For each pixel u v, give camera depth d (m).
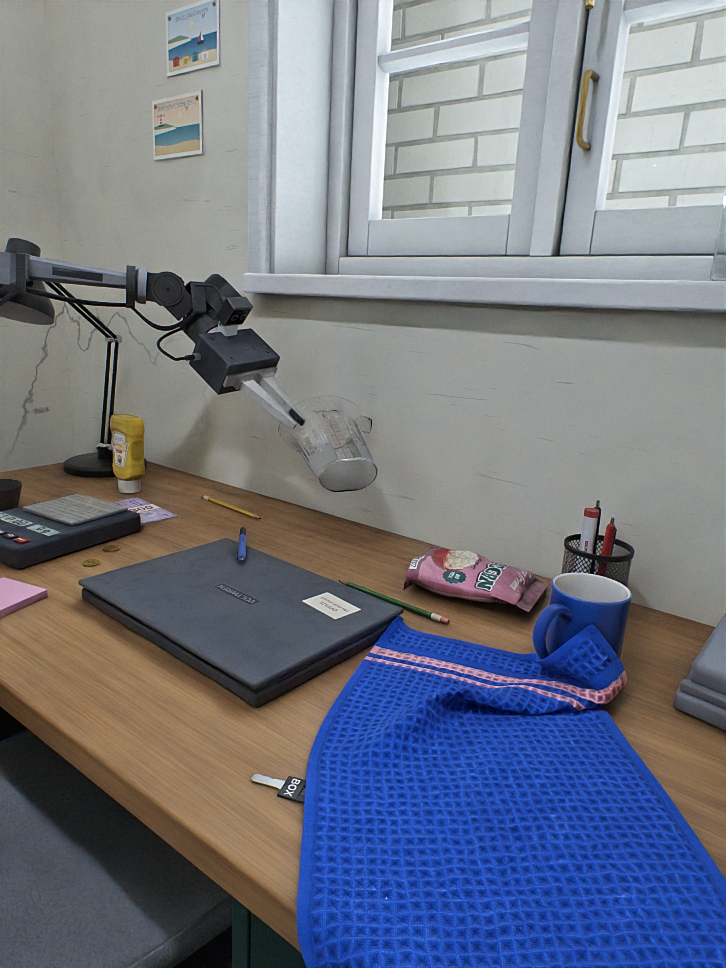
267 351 1.088
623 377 0.858
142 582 0.819
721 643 0.654
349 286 1.048
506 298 0.893
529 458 0.956
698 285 0.753
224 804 0.505
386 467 1.116
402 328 1.049
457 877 0.447
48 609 0.798
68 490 1.273
